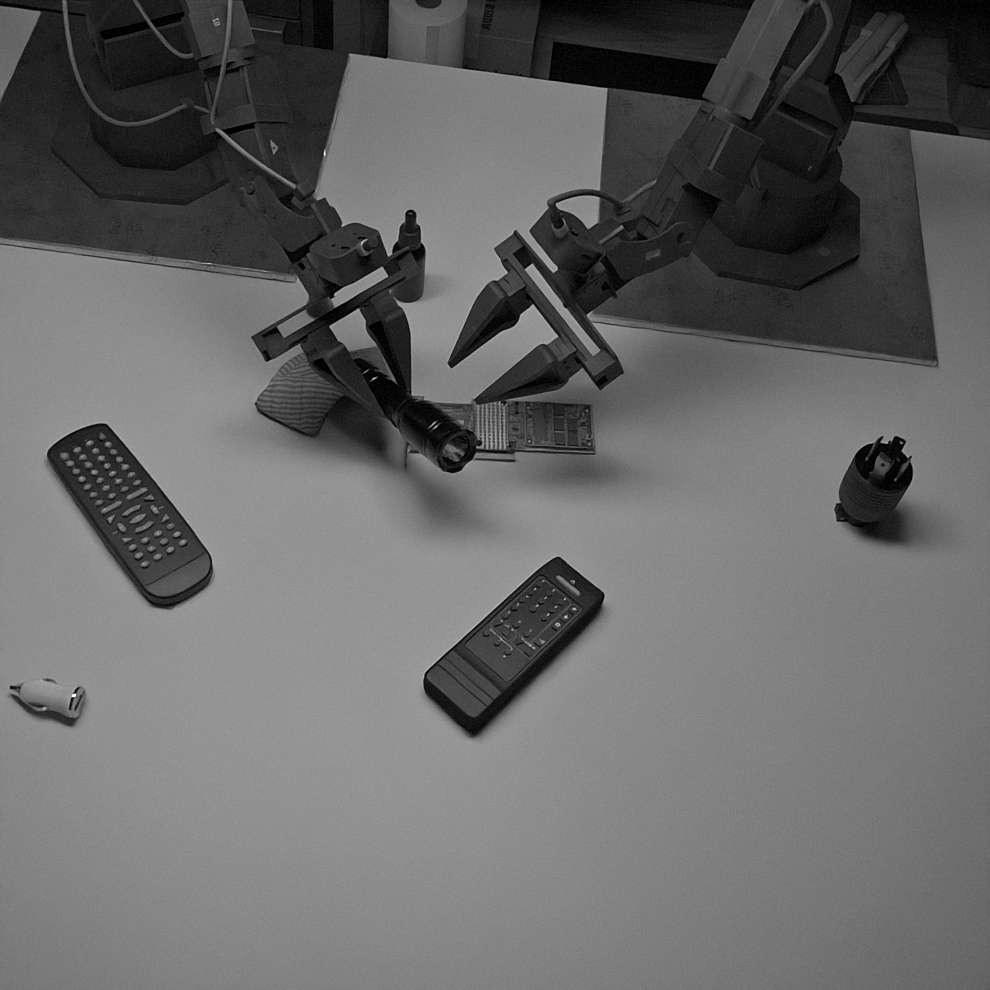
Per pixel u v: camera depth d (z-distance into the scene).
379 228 1.378
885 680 1.136
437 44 2.186
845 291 1.375
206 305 1.299
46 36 1.481
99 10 1.253
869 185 1.469
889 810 1.070
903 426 1.295
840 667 1.139
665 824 1.045
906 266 1.404
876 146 1.507
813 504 1.232
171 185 1.358
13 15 1.512
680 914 1.007
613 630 1.138
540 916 0.996
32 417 1.206
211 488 1.181
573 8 2.670
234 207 1.361
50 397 1.220
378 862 1.007
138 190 1.349
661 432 1.263
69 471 1.157
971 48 2.497
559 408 1.255
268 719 1.064
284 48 1.507
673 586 1.169
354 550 1.159
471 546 1.172
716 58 2.623
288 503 1.180
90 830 1.001
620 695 1.105
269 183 1.089
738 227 1.369
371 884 0.998
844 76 2.483
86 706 1.056
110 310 1.284
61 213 1.334
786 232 1.359
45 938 0.954
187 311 1.292
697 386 1.299
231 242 1.334
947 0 2.705
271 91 1.105
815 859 1.041
